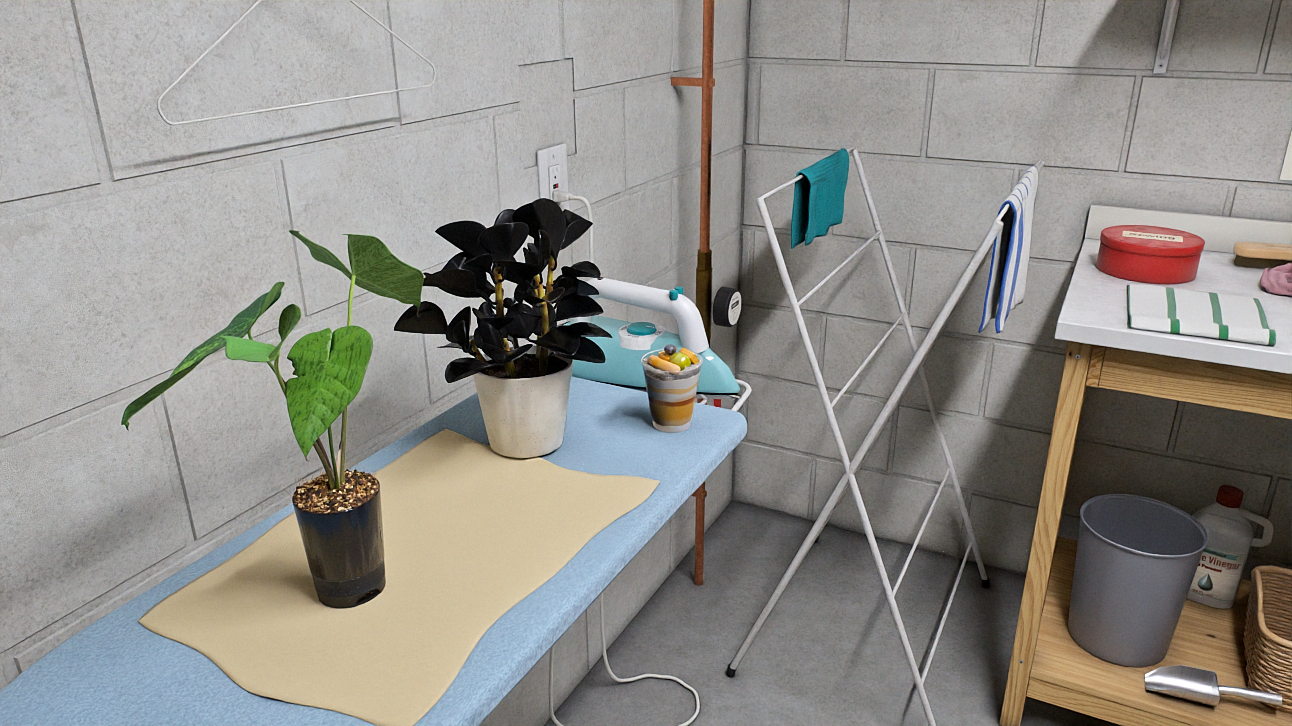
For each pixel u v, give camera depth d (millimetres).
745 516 2603
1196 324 1438
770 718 1892
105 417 921
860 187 2189
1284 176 1791
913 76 2049
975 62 1980
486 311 1084
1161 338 1443
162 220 939
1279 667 1647
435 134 1281
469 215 1378
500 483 1035
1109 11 1835
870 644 2100
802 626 2160
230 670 757
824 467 2498
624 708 1922
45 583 896
